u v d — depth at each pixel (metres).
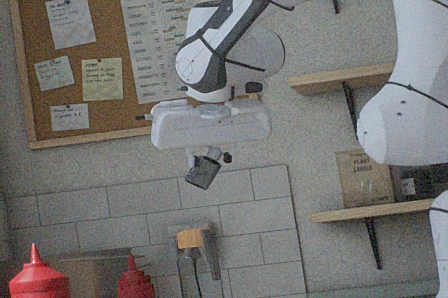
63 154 2.743
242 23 1.901
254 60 2.006
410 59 1.626
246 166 2.679
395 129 1.594
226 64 1.966
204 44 1.948
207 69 1.960
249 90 2.143
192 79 1.979
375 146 1.610
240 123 2.182
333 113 2.659
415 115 1.595
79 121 2.734
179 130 2.147
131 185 2.706
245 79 2.020
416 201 2.430
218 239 2.668
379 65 2.461
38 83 2.756
